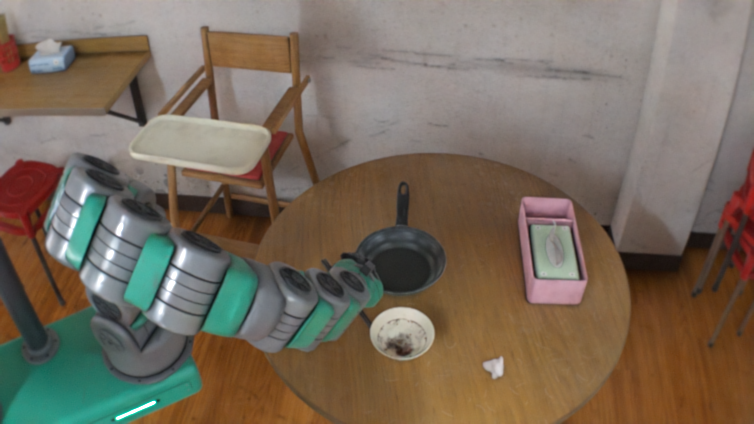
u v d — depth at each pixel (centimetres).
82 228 66.0
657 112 198.2
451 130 233.3
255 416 200.0
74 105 199.0
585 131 224.9
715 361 205.7
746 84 198.9
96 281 64.7
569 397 117.1
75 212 67.4
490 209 158.6
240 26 217.1
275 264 79.0
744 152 217.3
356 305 88.6
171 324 66.5
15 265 251.9
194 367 111.5
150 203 85.6
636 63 204.0
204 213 241.1
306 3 208.6
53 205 71.6
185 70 231.3
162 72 233.0
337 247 150.0
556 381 120.1
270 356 127.0
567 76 212.1
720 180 227.7
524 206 151.9
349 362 125.7
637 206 224.2
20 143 265.4
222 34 205.4
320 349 128.2
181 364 110.7
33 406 102.3
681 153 206.5
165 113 198.3
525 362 124.0
